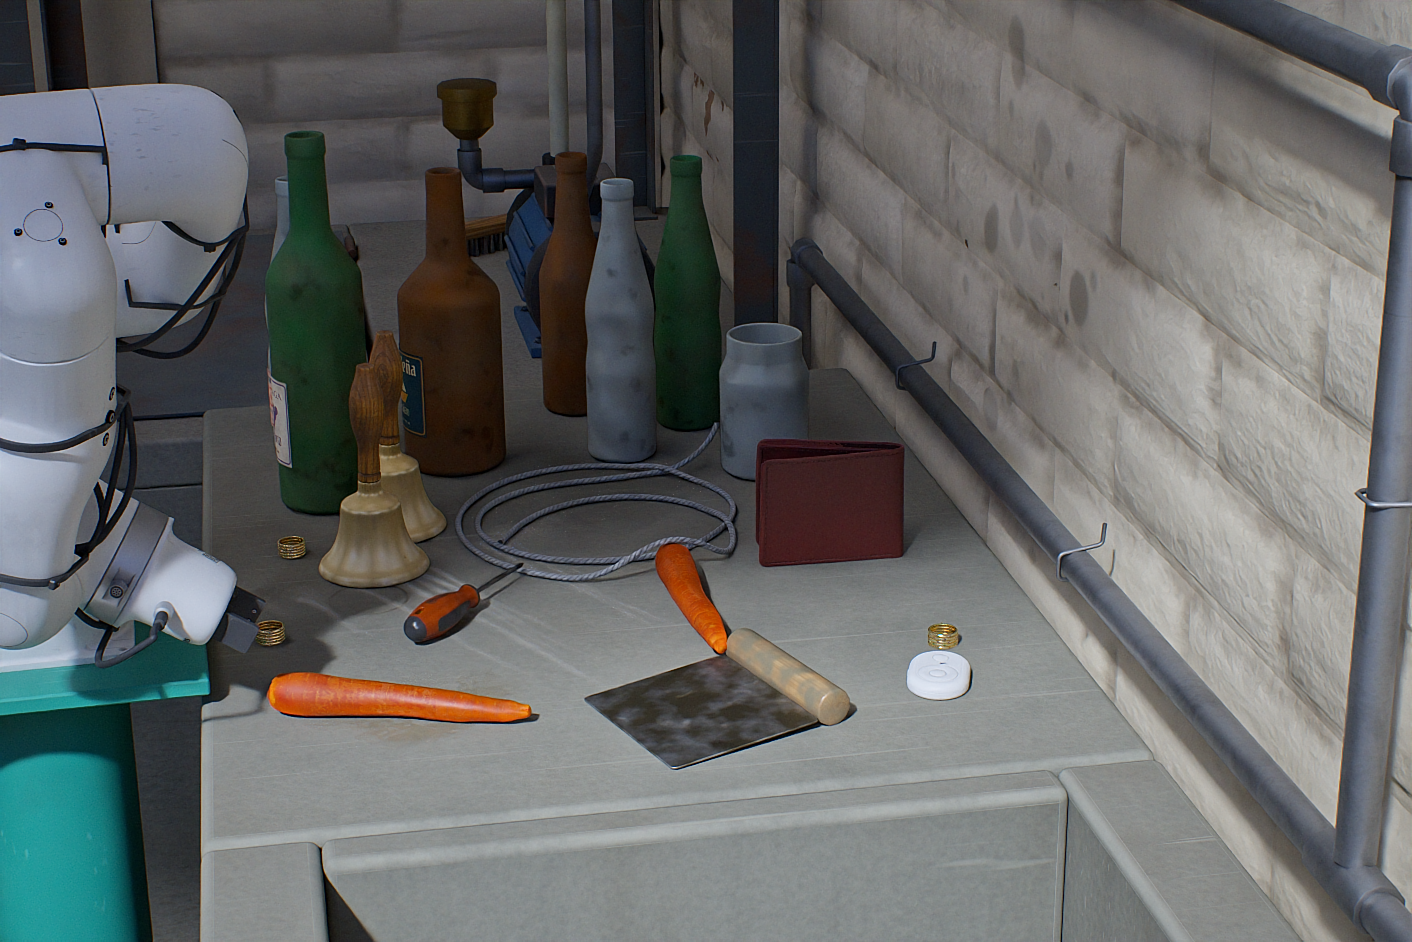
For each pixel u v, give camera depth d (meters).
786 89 2.531
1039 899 1.526
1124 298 1.568
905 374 1.943
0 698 1.585
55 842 1.685
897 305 2.137
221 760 1.549
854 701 1.623
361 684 1.595
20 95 1.409
